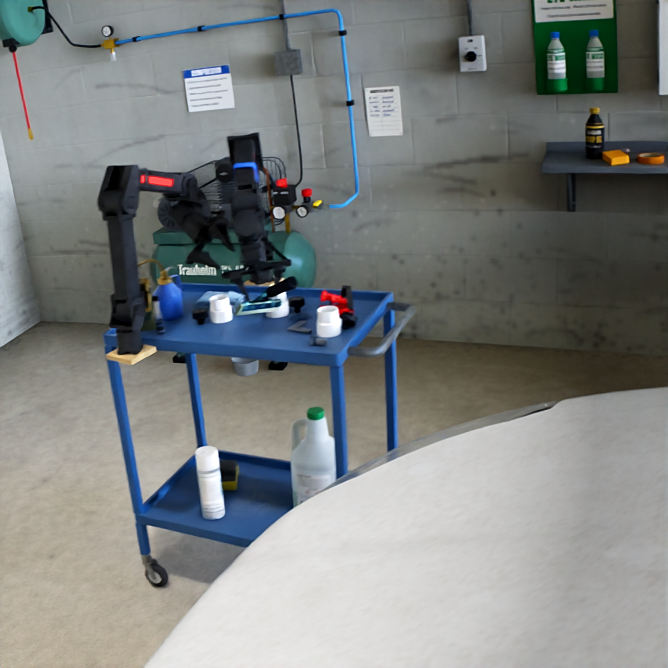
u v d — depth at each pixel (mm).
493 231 3349
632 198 2937
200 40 3747
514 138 3128
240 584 1230
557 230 3180
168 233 3902
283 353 1926
